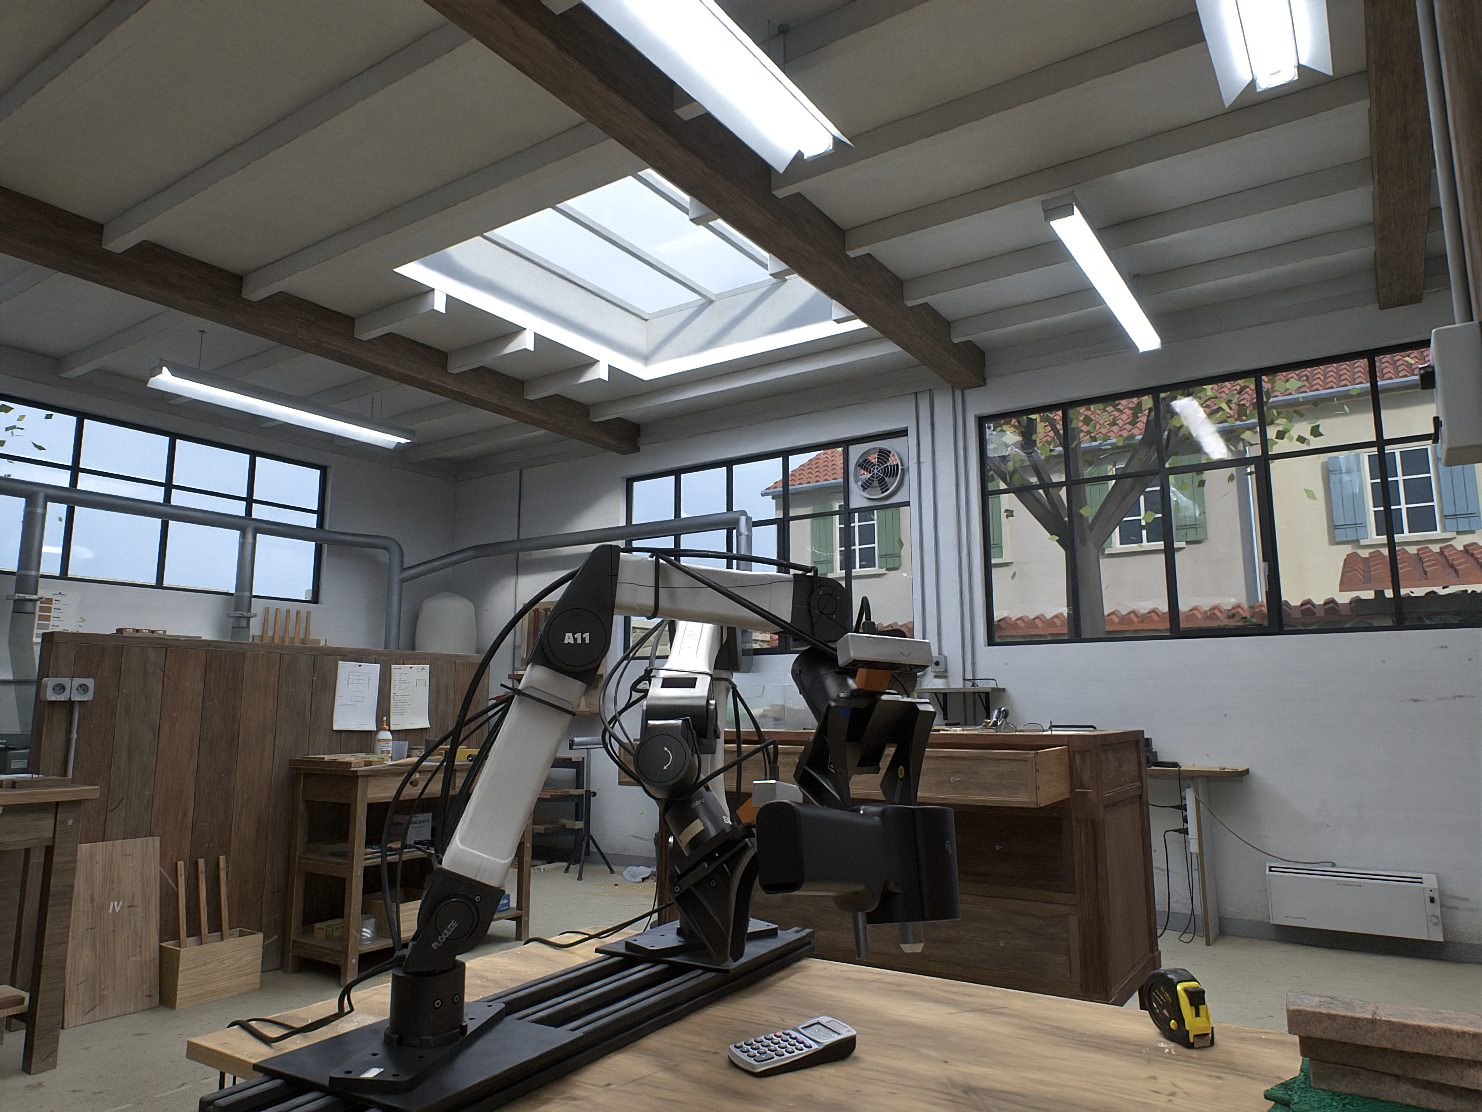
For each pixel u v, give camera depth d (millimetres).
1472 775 3978
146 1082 2695
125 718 3482
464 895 845
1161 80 3069
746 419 6219
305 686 4070
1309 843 4262
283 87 3089
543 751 888
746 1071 886
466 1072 788
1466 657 4039
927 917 790
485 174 3538
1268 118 3162
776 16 2779
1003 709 2848
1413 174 3250
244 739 3835
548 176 3424
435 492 7619
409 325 4749
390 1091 745
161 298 4197
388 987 1158
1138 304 4142
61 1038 3058
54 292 4600
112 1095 2605
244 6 2732
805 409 5978
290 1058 821
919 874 803
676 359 5743
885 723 911
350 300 4701
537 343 5264
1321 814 4251
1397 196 3390
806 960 1275
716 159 3239
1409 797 4085
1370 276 4412
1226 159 3514
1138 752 2670
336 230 4013
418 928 829
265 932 3837
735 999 1105
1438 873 3999
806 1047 904
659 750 956
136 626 5707
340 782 3775
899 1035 982
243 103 3170
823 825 684
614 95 2817
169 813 3578
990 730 2739
